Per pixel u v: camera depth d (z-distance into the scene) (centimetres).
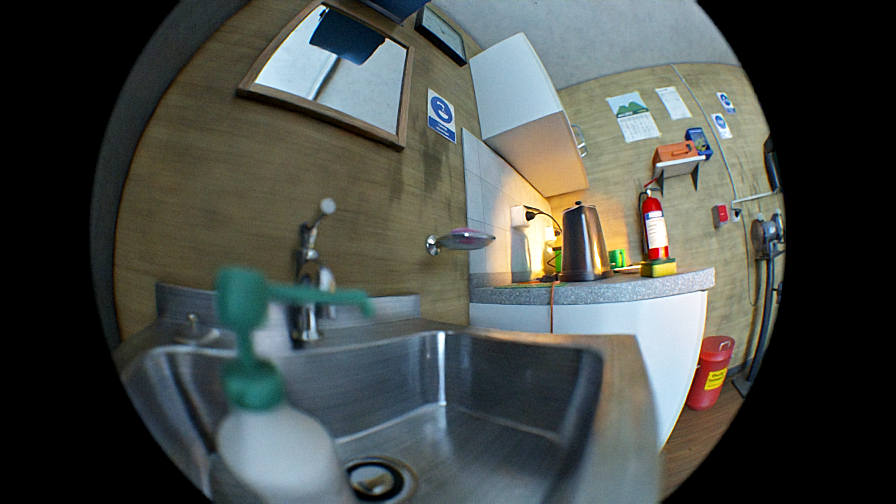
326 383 17.7
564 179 102.1
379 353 23.6
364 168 37.4
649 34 43.8
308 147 29.5
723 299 37.3
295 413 7.0
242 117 20.4
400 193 43.1
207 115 15.4
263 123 23.3
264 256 23.2
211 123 16.3
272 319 21.5
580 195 124.9
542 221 115.5
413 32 55.1
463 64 73.7
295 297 8.7
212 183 17.6
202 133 15.3
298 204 27.9
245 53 17.8
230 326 5.4
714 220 49.3
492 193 71.1
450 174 56.7
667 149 65.5
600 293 32.8
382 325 32.9
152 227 9.4
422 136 50.5
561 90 134.7
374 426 19.2
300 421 6.6
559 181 105.1
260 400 5.0
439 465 13.1
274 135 24.9
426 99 54.1
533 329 41.4
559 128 61.9
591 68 102.4
